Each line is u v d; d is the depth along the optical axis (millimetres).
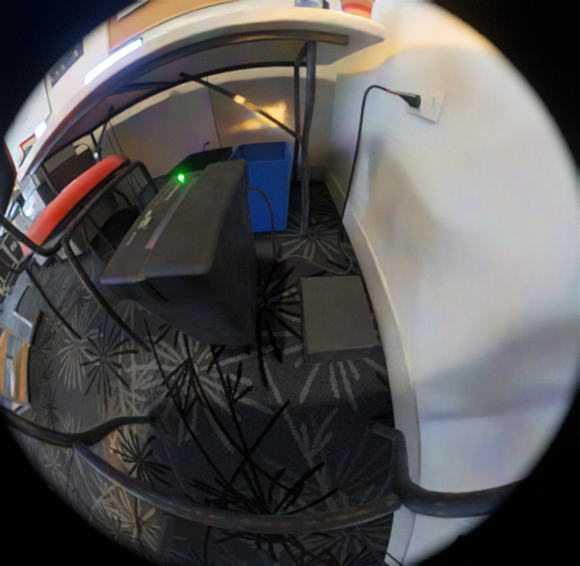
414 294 339
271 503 215
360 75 323
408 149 278
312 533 140
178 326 329
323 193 924
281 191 572
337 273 599
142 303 234
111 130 515
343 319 443
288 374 427
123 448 244
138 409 336
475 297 175
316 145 837
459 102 99
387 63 189
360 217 606
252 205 615
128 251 197
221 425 345
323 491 234
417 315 327
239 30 120
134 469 209
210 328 333
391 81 220
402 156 307
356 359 441
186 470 254
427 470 156
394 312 411
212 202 227
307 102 320
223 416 360
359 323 434
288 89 568
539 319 58
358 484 235
